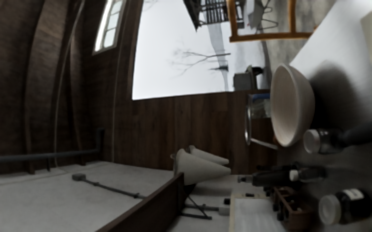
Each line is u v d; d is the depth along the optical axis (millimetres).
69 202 648
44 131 1274
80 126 1791
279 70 399
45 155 1079
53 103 1346
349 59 172
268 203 509
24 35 1209
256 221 400
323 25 224
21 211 420
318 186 276
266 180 421
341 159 205
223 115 1423
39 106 1295
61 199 657
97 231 247
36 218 419
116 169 1482
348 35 160
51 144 1290
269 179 419
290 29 1208
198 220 612
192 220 613
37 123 1219
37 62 1374
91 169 1383
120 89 1867
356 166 161
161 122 1623
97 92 2011
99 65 2074
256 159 1280
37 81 1335
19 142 968
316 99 306
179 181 714
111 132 1839
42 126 1268
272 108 496
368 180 128
